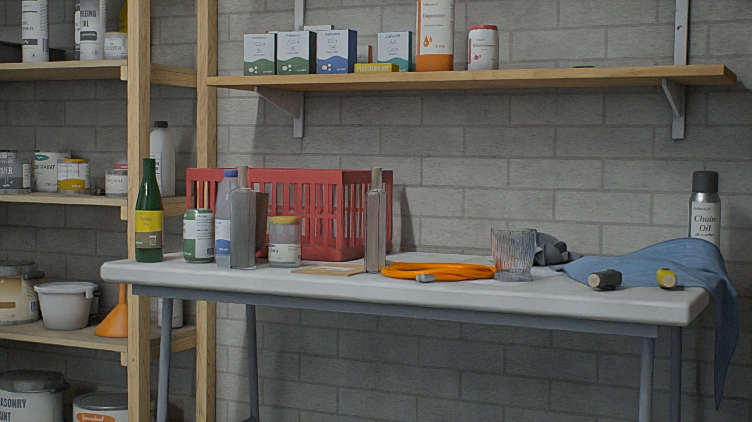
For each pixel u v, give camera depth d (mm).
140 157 2487
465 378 2524
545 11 2400
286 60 2465
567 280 1965
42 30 2725
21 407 2754
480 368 2507
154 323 2862
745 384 2254
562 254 2270
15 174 2763
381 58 2460
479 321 1871
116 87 2921
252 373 2595
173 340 2695
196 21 2800
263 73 2515
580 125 2378
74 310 2724
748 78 2222
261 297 2060
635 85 2288
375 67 2335
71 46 2981
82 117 2976
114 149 2934
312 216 2266
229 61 2762
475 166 2488
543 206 2423
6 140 3100
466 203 2502
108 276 2169
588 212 2380
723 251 2260
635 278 1973
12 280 2797
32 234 3074
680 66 2028
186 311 2857
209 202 2480
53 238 3042
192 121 2820
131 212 2498
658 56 2298
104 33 2554
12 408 2755
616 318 1736
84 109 2972
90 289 2737
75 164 2766
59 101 3009
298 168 2602
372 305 1959
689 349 2300
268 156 2726
